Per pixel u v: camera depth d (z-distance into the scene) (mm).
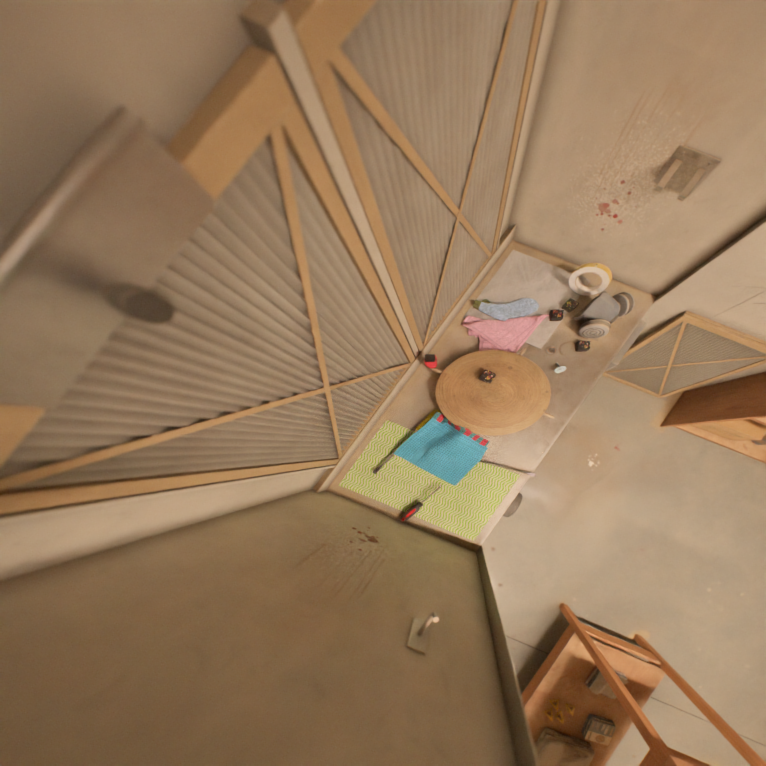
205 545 389
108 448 246
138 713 197
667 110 461
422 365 830
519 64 385
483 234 653
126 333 205
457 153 394
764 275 845
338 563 474
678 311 1111
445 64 287
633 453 1673
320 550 491
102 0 129
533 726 1382
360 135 260
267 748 207
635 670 1395
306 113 207
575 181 621
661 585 1633
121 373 216
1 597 232
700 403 1488
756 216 552
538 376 780
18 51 121
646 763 856
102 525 295
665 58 412
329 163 243
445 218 469
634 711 961
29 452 199
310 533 534
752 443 1575
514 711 311
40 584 254
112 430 233
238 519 483
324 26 186
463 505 807
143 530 347
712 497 1659
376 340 544
